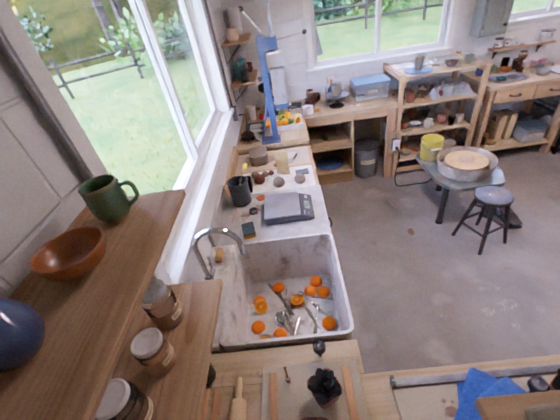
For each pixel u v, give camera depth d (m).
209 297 0.872
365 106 2.966
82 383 0.368
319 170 3.456
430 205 2.936
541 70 2.949
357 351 1.084
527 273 2.185
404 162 3.629
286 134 2.686
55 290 0.503
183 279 1.177
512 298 2.049
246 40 2.588
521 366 0.970
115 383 0.575
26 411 0.351
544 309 1.957
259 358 1.116
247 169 2.381
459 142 3.817
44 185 0.609
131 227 0.616
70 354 0.402
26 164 0.575
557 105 3.253
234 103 2.882
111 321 0.436
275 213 1.704
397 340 1.936
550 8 3.010
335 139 3.273
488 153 2.561
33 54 0.604
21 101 0.583
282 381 1.026
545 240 2.398
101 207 0.595
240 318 1.466
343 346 1.106
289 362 1.088
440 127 3.131
